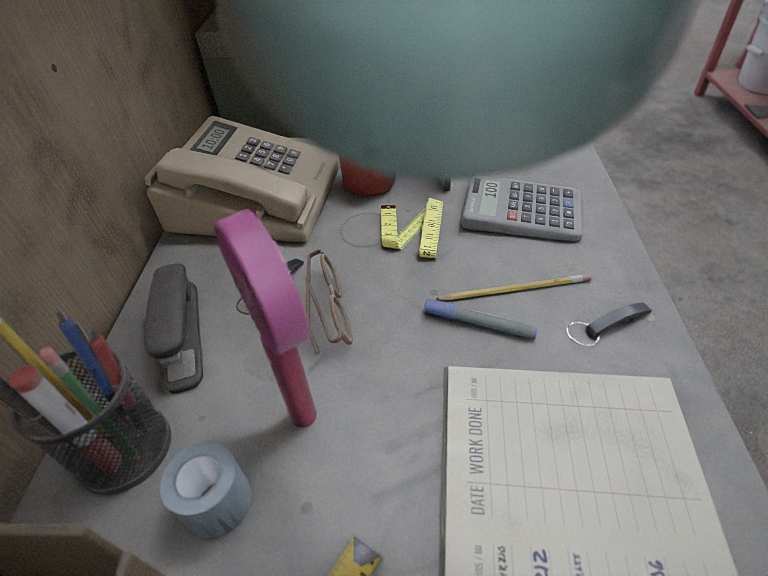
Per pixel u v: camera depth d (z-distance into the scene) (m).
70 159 0.493
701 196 1.842
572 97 0.127
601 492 0.375
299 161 0.691
